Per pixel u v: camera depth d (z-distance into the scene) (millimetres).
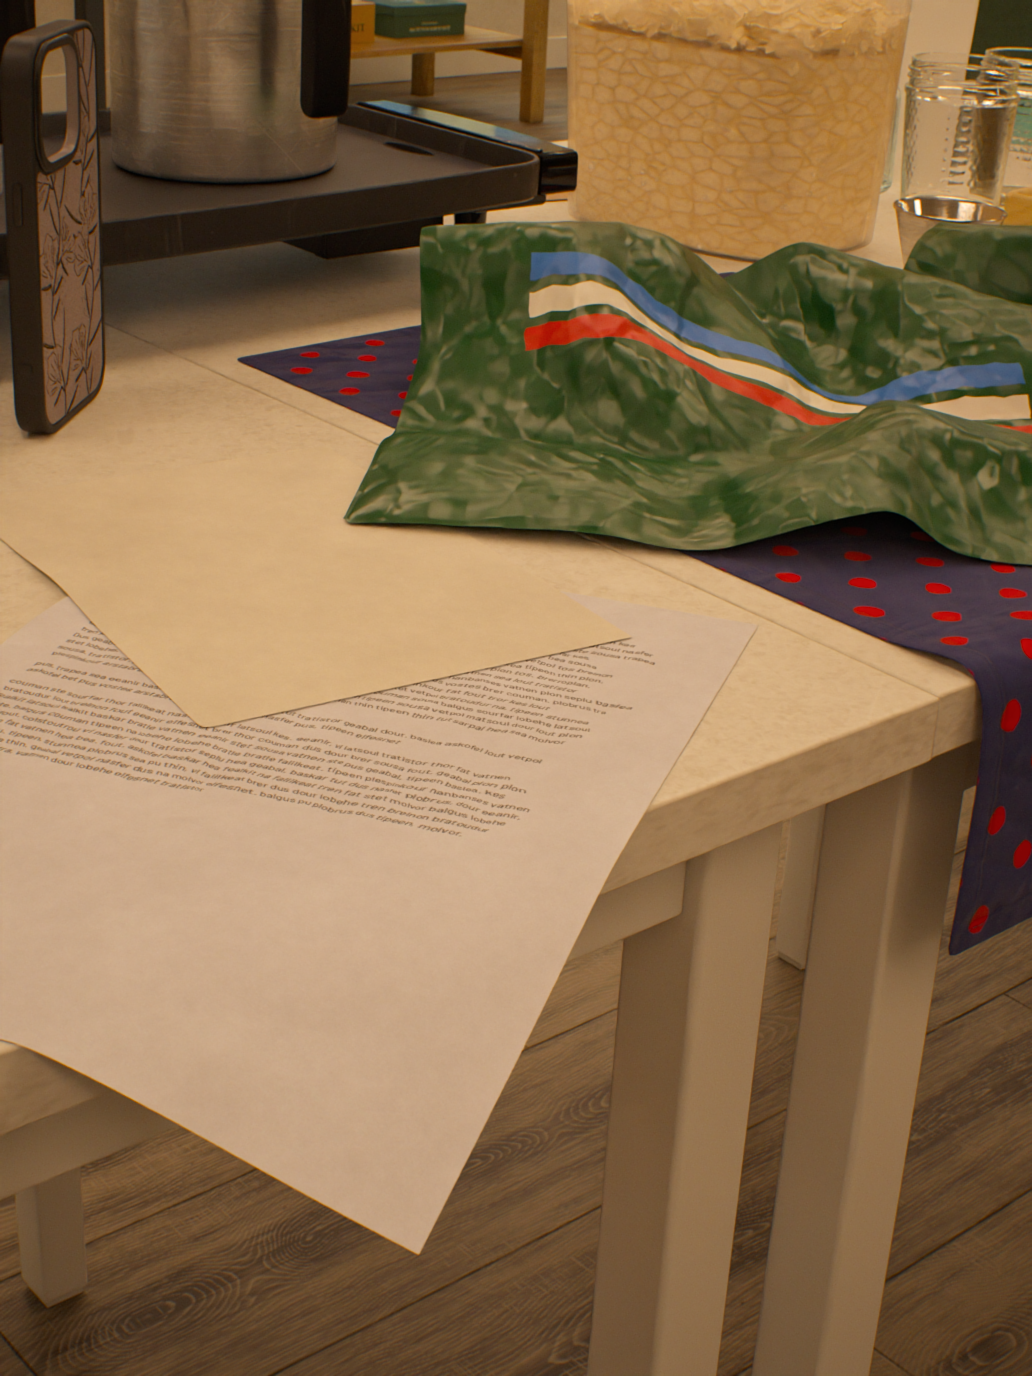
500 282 881
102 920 500
